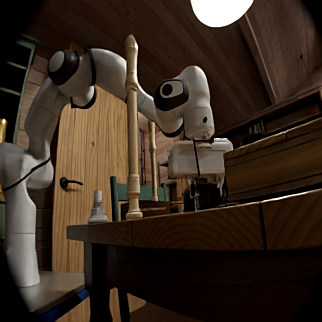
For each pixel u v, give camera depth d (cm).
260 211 12.1
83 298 50.9
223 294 18.6
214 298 19.3
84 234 34.2
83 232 34.7
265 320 15.0
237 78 323.9
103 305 38.8
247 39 229.7
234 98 359.2
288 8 267.9
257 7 240.6
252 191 15.8
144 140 399.6
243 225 12.7
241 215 12.9
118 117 172.8
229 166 17.8
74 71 51.6
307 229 9.7
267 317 15.0
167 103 46.2
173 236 17.5
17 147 49.8
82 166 126.0
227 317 17.8
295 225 10.3
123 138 174.7
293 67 402.0
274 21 274.5
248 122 282.4
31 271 47.1
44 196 120.2
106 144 152.1
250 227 12.3
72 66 50.7
